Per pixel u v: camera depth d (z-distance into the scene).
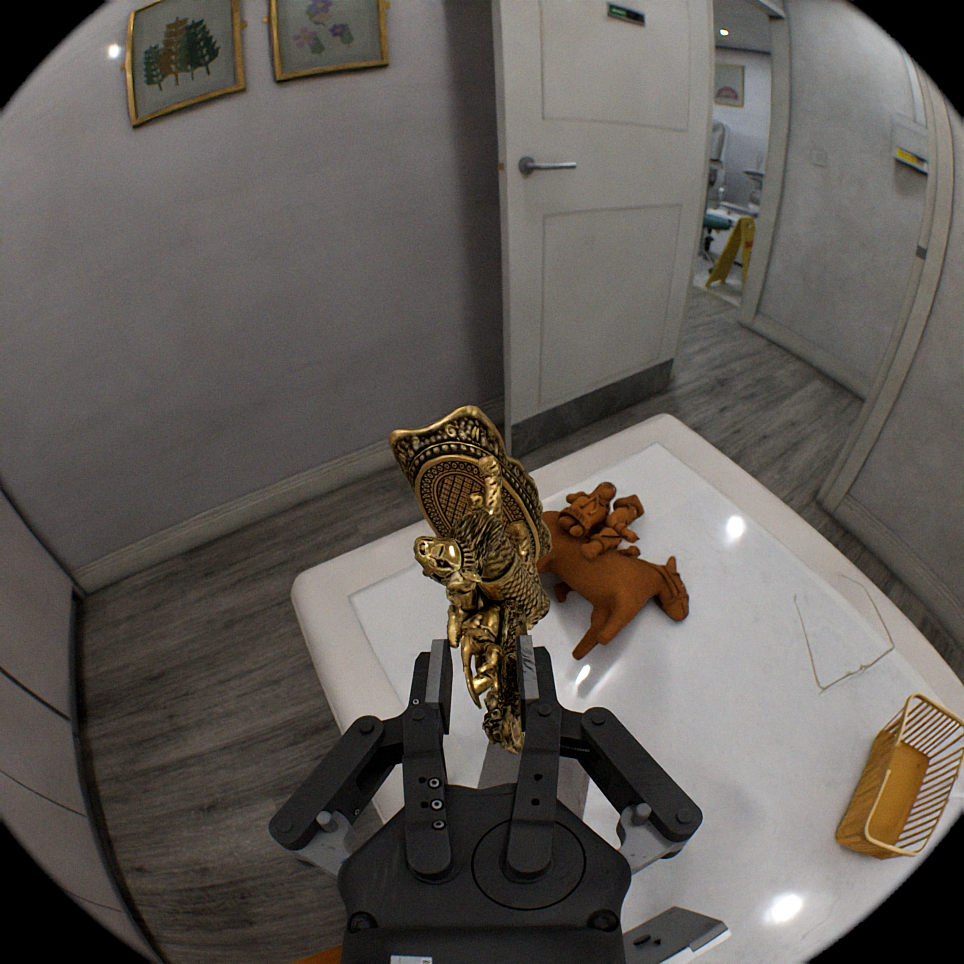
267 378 1.302
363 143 1.023
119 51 0.490
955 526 0.927
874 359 1.846
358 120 0.974
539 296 1.352
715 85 3.882
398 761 0.146
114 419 1.085
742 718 0.369
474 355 1.655
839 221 1.697
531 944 0.058
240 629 1.235
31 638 0.828
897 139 1.066
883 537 1.220
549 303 1.389
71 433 1.017
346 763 0.129
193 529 1.429
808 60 1.250
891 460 1.138
